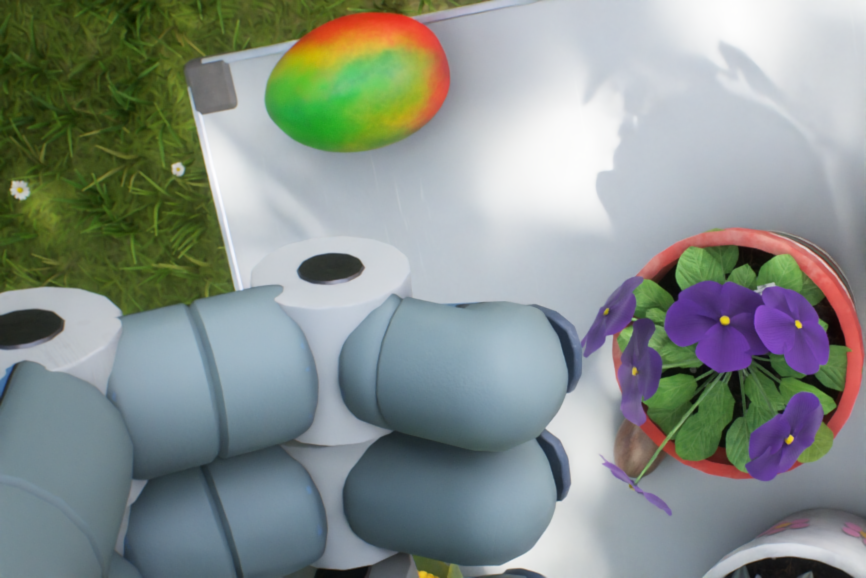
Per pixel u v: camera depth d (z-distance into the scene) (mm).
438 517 227
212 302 207
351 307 209
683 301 549
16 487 167
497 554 230
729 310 550
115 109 1592
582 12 689
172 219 1604
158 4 1547
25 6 1595
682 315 546
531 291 730
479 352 205
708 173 690
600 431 737
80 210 1636
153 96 1575
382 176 740
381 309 211
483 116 716
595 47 691
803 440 564
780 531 662
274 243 767
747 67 672
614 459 717
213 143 764
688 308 547
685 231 700
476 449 214
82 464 179
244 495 226
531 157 714
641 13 681
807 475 710
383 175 739
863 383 691
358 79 649
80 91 1600
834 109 665
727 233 603
